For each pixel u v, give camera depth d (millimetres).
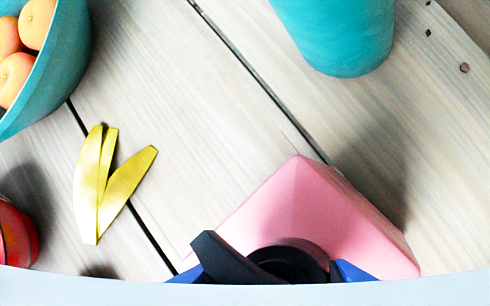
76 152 361
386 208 275
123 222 338
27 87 262
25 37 340
